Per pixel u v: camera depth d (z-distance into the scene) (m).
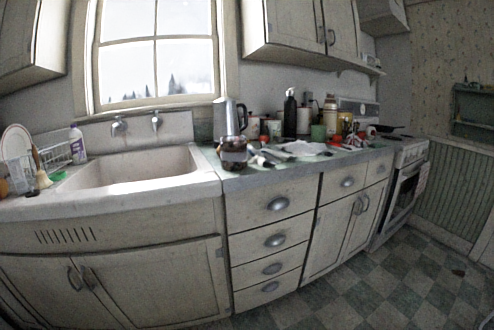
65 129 0.719
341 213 0.794
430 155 1.080
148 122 0.891
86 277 0.422
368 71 1.314
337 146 0.785
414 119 1.197
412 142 0.922
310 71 1.192
